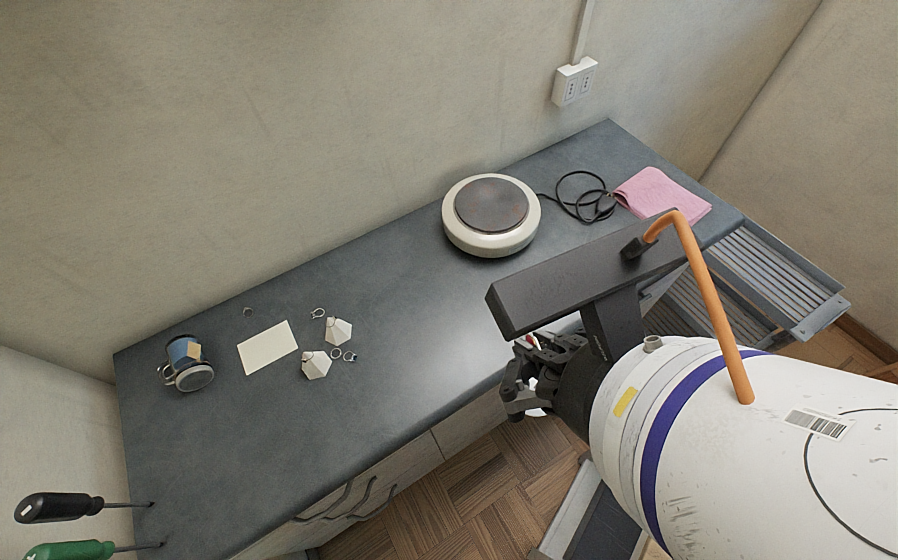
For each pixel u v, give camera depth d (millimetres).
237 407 675
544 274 203
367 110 653
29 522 418
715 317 145
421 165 814
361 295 788
